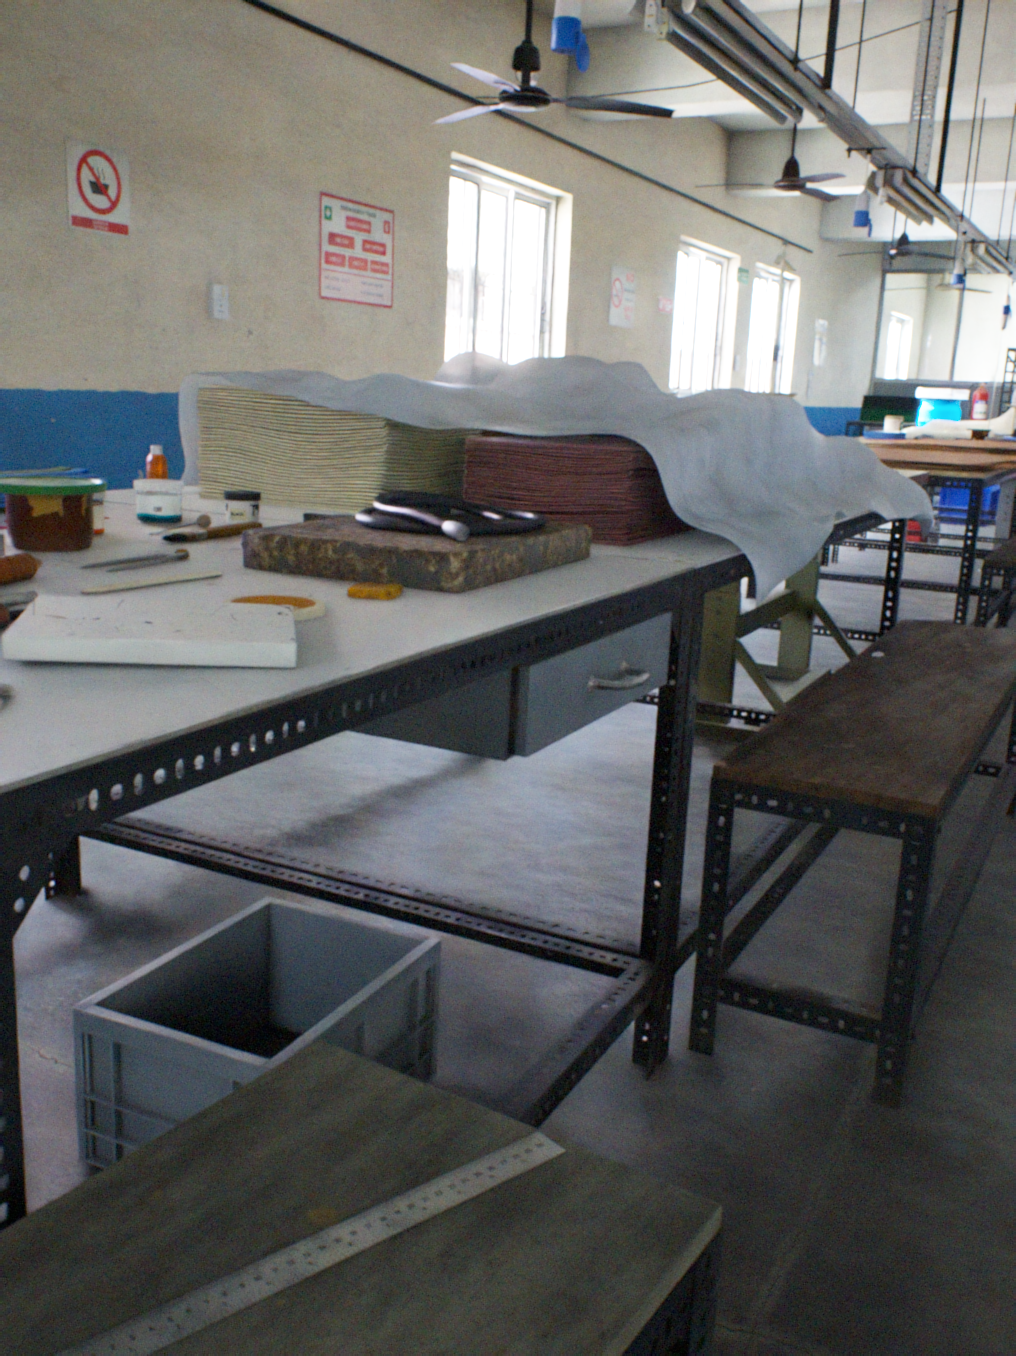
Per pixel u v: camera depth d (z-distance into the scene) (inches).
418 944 69.86
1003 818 110.50
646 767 133.27
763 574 73.37
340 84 221.83
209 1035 70.29
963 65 258.83
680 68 284.95
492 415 87.61
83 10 170.39
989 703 90.08
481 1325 25.23
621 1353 25.43
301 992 74.17
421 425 78.87
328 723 38.34
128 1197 28.65
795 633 174.83
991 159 368.74
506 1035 77.12
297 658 40.74
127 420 188.14
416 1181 29.65
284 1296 25.79
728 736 143.59
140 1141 61.33
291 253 216.50
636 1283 26.61
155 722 32.63
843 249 550.73
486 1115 32.44
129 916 91.54
